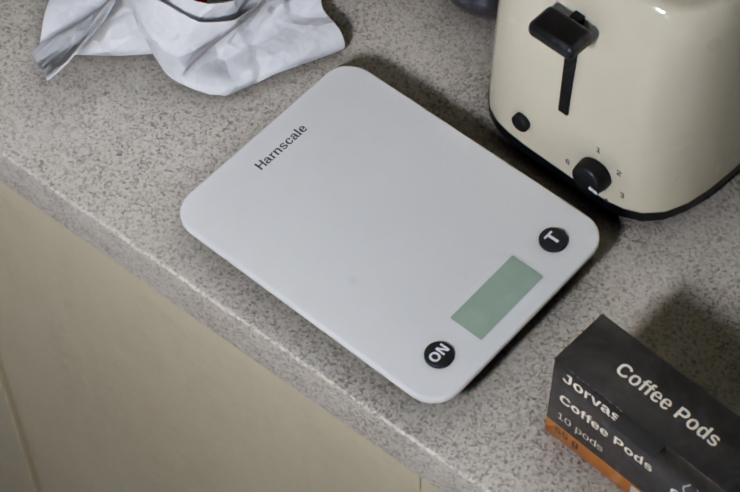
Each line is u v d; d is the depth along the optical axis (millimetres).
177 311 1305
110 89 1292
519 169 1252
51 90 1292
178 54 1249
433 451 1133
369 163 1220
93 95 1289
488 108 1282
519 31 1171
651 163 1170
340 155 1224
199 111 1281
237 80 1277
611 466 1108
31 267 1459
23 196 1287
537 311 1158
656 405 1058
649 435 1048
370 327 1149
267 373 1274
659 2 1082
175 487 1587
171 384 1429
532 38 1164
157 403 1478
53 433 1711
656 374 1070
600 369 1072
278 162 1221
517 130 1239
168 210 1234
